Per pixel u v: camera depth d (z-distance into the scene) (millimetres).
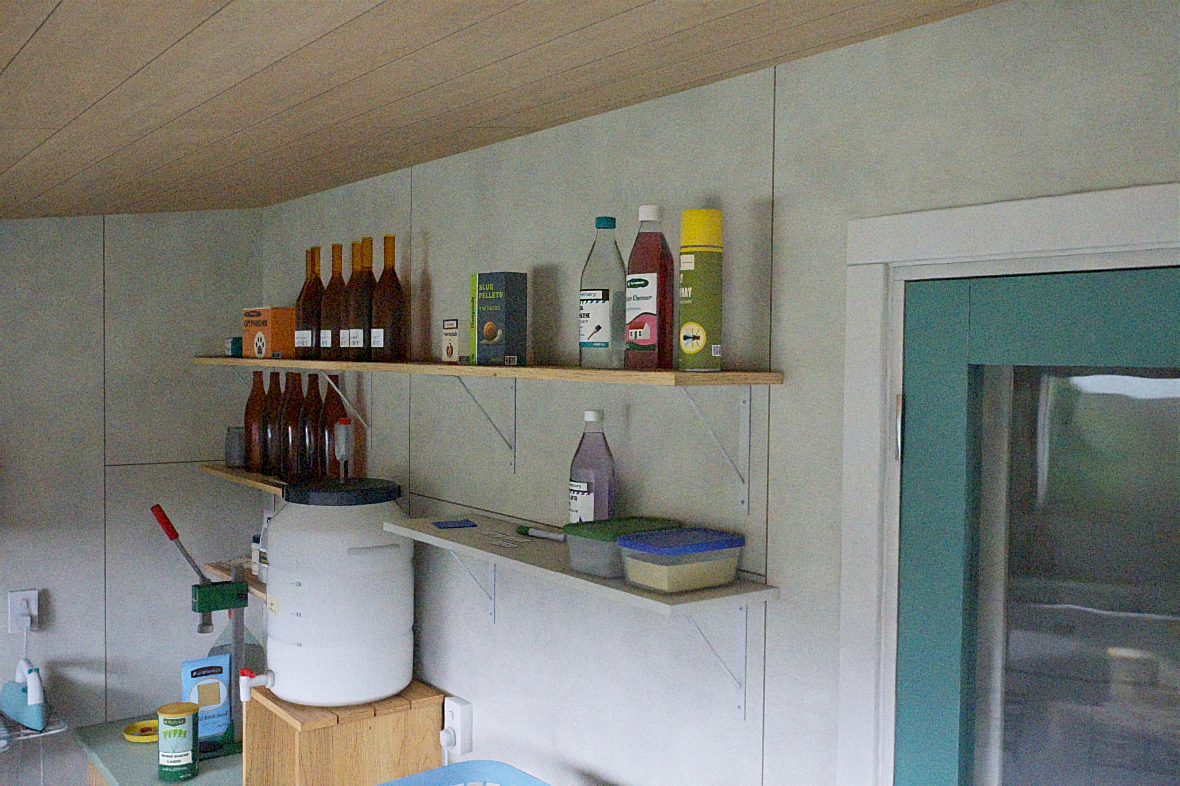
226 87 1449
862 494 1543
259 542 3196
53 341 3109
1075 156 1301
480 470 2408
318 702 2372
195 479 3359
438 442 2559
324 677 2366
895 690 1522
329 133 1963
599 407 2058
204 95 1490
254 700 2567
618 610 2019
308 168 2484
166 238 3282
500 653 2351
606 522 1854
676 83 1770
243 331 3138
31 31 1072
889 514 1525
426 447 2607
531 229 2235
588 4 1180
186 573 3353
